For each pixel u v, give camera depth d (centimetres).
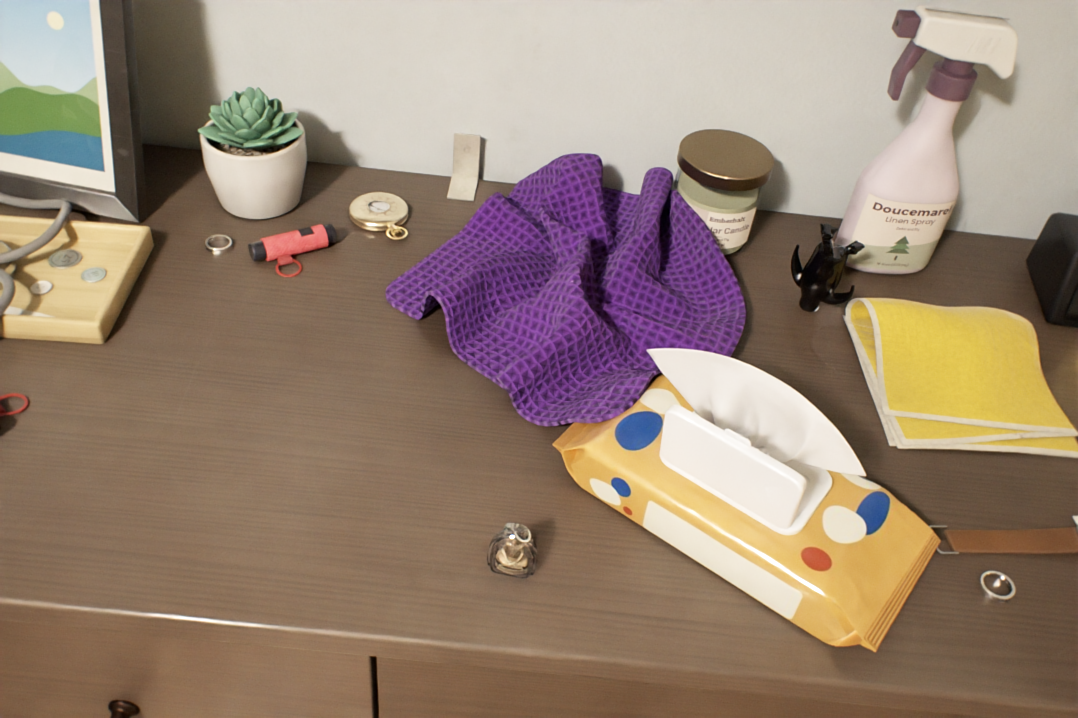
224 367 68.3
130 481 60.2
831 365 74.2
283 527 58.7
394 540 58.7
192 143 89.8
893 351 74.5
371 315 73.8
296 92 85.7
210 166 78.2
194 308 72.6
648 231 77.4
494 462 64.0
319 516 59.5
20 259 74.4
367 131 87.9
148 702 62.9
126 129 75.5
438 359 70.8
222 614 54.0
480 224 82.2
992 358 72.6
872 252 81.8
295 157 79.0
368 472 62.4
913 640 56.7
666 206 83.3
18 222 75.6
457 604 55.8
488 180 89.3
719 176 77.1
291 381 67.9
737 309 75.7
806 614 55.5
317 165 88.5
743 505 56.4
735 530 56.4
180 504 59.3
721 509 57.3
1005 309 81.5
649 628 55.8
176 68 84.8
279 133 78.2
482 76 83.6
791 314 78.4
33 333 68.2
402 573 57.0
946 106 73.9
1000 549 62.0
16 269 73.3
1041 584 60.6
